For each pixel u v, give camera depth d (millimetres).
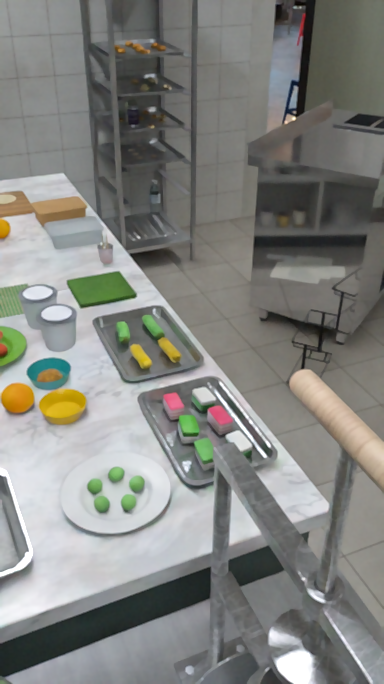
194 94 3392
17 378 1480
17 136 3632
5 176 3717
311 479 2385
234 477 699
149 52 3285
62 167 3821
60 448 1285
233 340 3175
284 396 2802
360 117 3459
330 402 496
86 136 3785
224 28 3788
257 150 2924
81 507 1140
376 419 2677
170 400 1358
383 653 533
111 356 1523
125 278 1900
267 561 1194
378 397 2802
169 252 4018
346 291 2943
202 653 986
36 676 962
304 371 529
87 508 1150
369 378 2918
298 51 10204
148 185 4097
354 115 3410
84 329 1660
